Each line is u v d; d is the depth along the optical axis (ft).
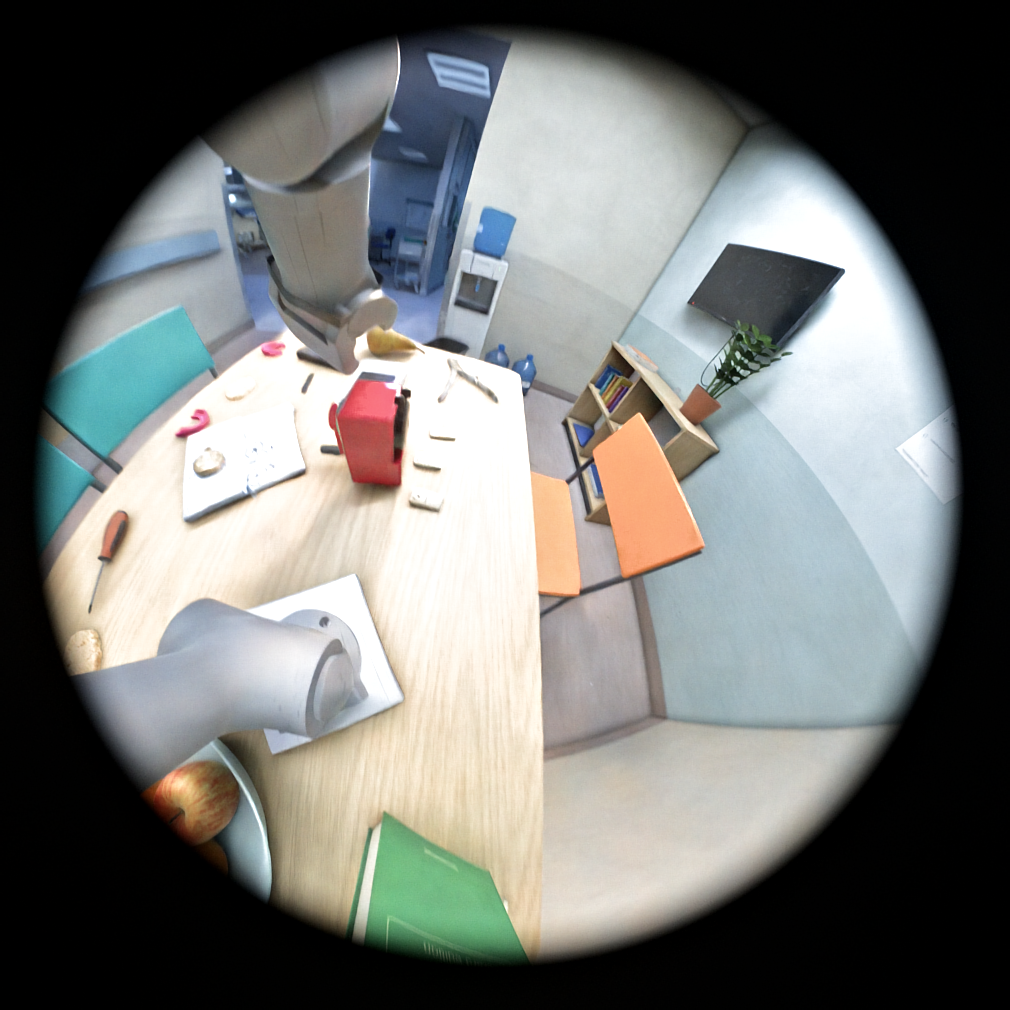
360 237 0.302
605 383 4.991
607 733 2.495
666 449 3.033
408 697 0.654
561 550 2.399
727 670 2.044
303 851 0.235
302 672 0.292
